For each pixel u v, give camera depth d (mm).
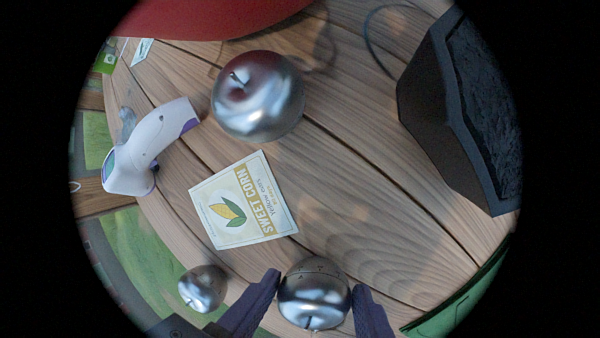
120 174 90
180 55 148
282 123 76
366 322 51
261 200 133
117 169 87
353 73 109
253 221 136
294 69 71
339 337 133
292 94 70
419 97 64
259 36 122
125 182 101
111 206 179
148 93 170
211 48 136
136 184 118
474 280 80
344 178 118
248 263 146
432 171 100
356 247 120
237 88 70
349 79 110
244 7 59
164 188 169
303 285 81
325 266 98
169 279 1564
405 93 81
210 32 77
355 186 116
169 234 178
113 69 239
